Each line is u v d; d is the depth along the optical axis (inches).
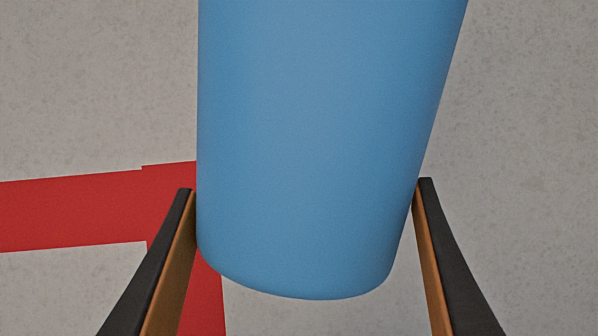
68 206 10.71
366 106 3.66
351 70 3.59
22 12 11.13
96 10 11.12
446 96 10.88
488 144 10.77
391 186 3.99
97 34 11.06
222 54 3.81
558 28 11.00
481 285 10.50
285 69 3.64
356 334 10.43
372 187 3.90
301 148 3.76
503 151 10.76
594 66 10.91
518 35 10.99
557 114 10.82
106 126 10.87
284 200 3.88
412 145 3.98
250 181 3.91
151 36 11.05
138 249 10.63
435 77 3.85
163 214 10.68
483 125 10.81
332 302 10.50
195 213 4.94
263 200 3.91
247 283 4.16
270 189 3.88
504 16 11.03
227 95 3.85
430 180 4.73
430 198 4.51
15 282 10.58
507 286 10.50
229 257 4.16
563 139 10.77
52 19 11.11
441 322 3.55
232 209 4.04
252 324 10.47
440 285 3.73
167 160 10.80
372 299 10.49
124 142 10.84
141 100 10.92
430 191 4.60
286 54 3.62
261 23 3.61
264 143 3.81
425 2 3.52
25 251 10.64
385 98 3.67
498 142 10.77
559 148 10.75
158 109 10.90
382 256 4.28
